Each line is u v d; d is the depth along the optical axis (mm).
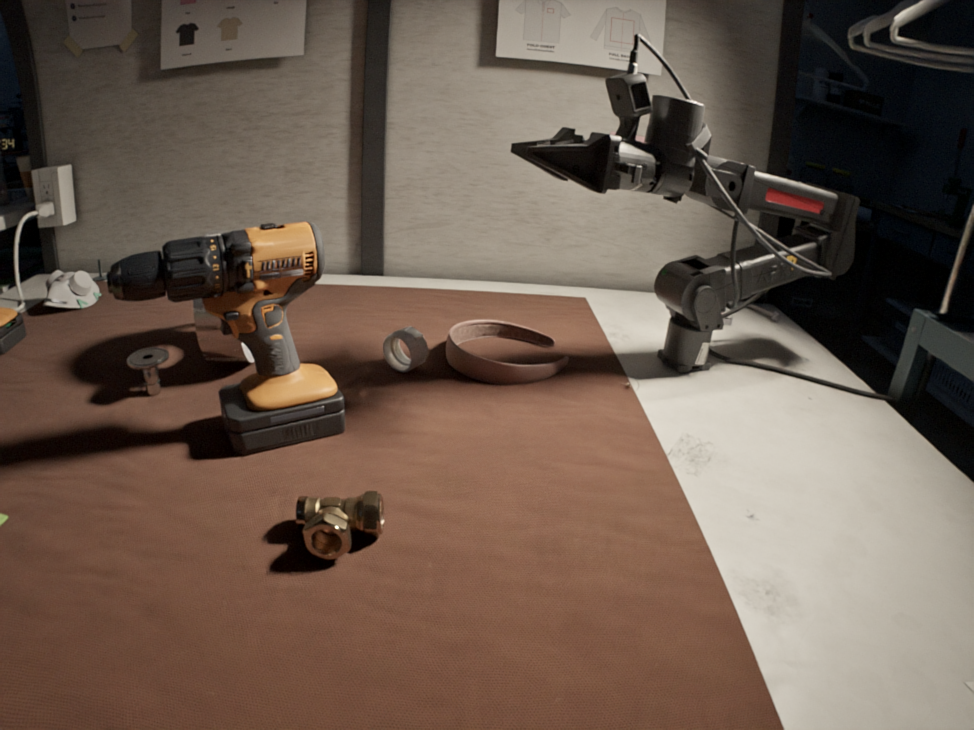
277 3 815
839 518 458
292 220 996
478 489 489
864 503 476
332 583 380
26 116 874
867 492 493
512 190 975
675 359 728
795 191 659
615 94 575
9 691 257
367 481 490
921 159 2789
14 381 592
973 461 1898
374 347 741
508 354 744
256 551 400
